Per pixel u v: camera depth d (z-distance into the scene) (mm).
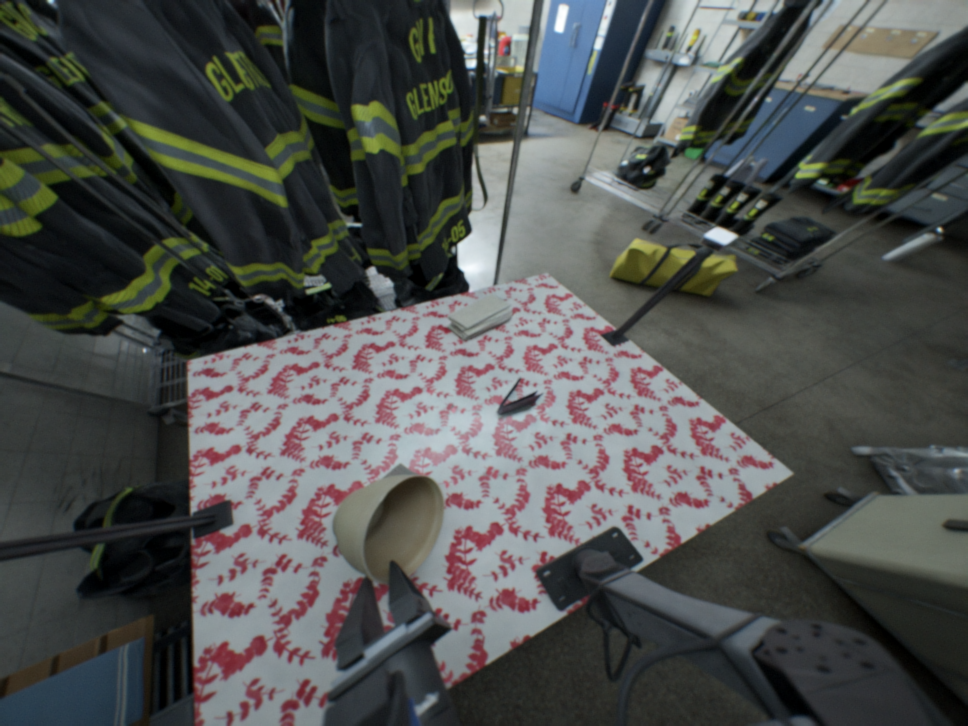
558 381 727
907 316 2117
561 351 789
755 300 2174
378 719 175
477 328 762
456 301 901
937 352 1901
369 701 179
